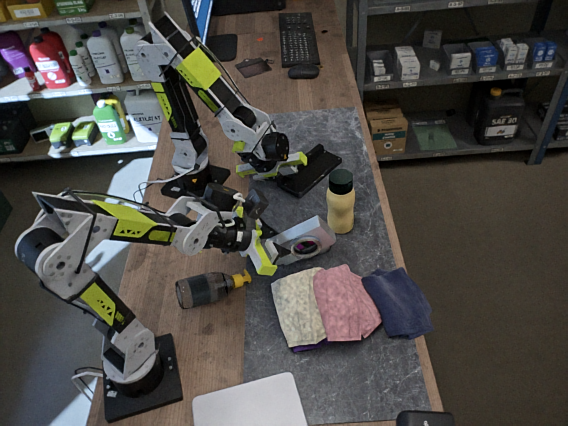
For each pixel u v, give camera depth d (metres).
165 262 1.116
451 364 1.841
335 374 0.886
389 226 1.136
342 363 0.900
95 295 0.679
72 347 2.033
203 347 0.952
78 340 2.055
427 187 2.537
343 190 1.030
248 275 1.041
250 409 0.846
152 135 2.482
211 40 1.881
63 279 0.628
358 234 1.123
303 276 0.966
